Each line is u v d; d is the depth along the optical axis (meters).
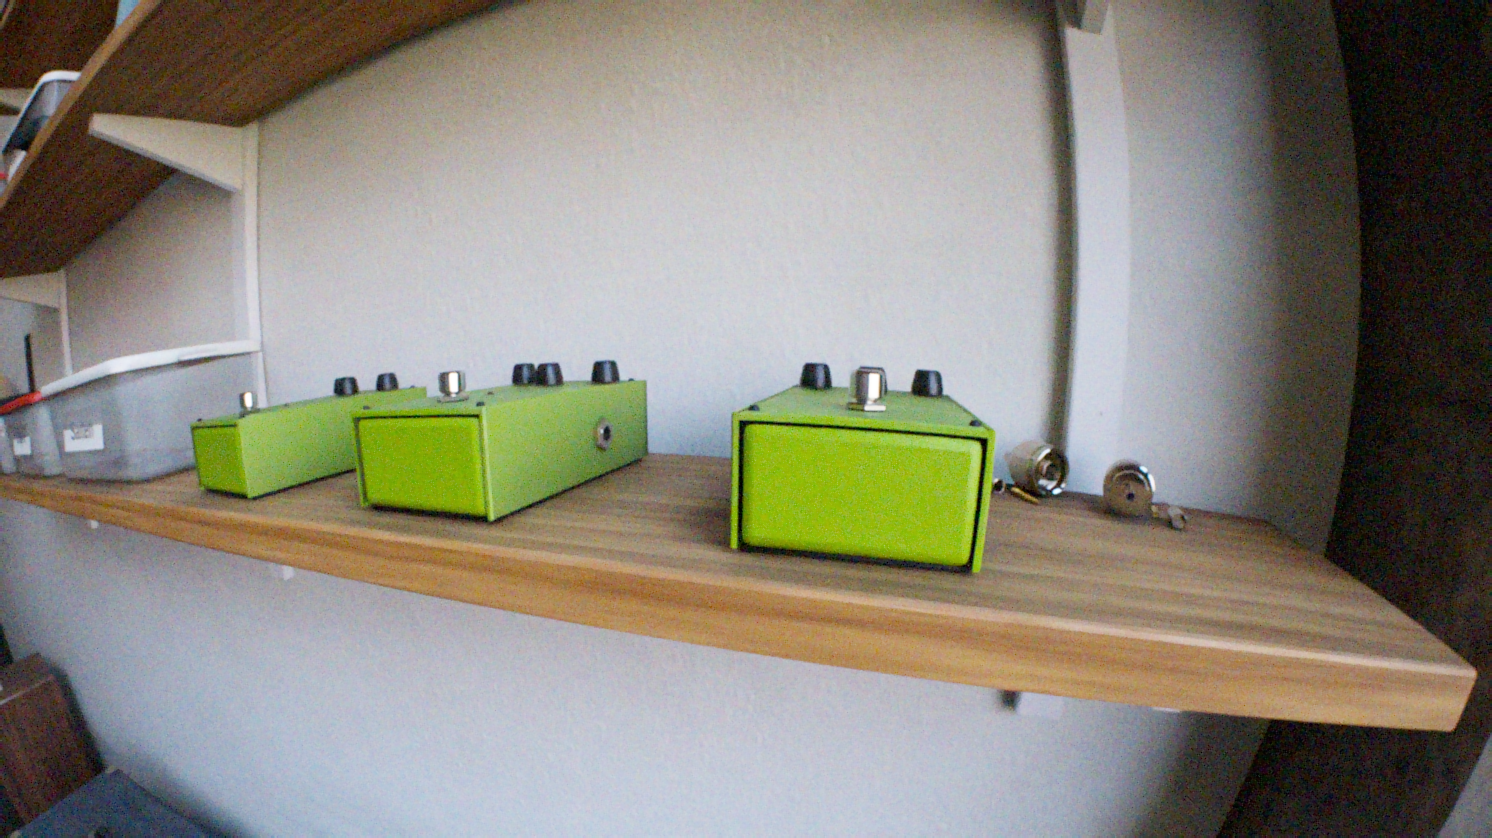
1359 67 0.113
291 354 0.419
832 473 0.153
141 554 0.646
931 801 0.340
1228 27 0.149
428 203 0.336
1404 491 0.148
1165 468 0.239
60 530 0.812
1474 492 0.104
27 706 0.930
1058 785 0.307
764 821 0.390
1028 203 0.227
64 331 0.589
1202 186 0.189
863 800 0.357
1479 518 0.101
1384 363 0.155
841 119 0.244
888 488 0.149
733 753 0.380
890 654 0.143
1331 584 0.137
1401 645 0.095
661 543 0.179
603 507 0.217
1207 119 0.175
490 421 0.188
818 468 0.154
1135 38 0.174
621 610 0.167
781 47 0.240
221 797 0.786
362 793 0.574
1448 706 0.081
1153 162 0.195
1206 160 0.183
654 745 0.402
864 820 0.362
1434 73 0.069
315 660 0.527
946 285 0.255
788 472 0.156
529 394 0.225
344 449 0.290
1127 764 0.287
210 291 0.440
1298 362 0.193
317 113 0.343
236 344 0.363
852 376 0.161
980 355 0.259
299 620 0.517
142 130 0.277
